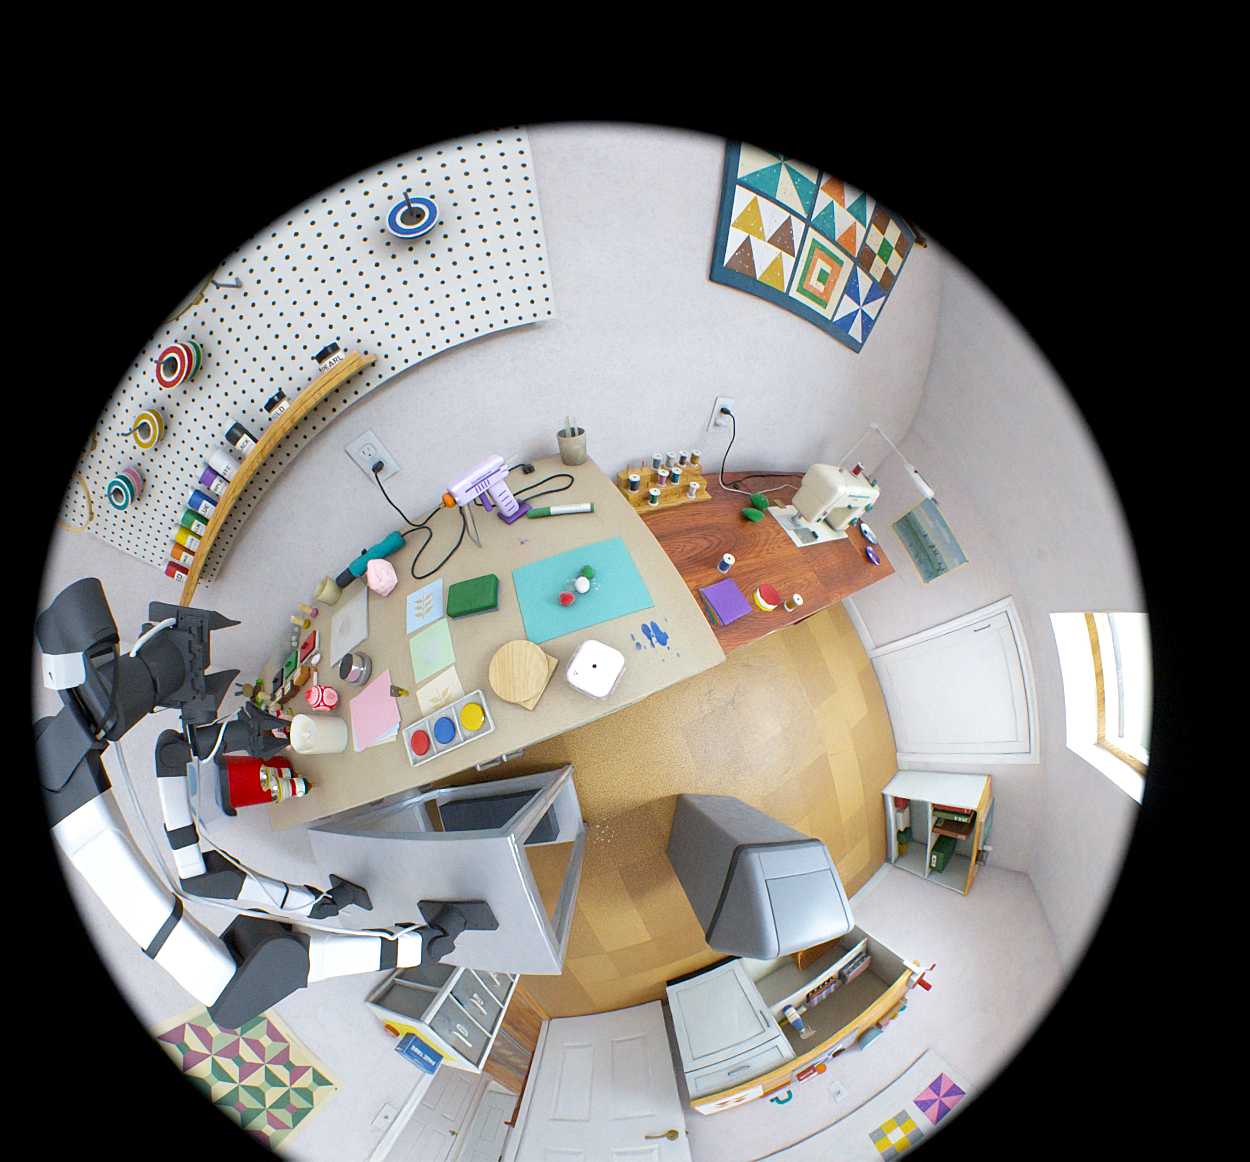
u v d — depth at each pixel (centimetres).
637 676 31.6
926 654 66.1
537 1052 51.5
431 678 33.6
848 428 32.3
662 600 33.3
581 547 35.6
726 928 40.7
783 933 27.8
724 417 38.0
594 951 95.7
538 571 35.3
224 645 23.3
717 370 24.5
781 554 51.2
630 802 112.0
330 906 23.7
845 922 24.0
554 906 103.2
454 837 36.4
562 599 32.2
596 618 33.2
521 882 33.3
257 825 26.8
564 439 33.7
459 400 22.9
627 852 107.3
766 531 52.7
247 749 16.9
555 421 34.6
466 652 33.9
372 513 34.5
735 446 48.8
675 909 98.7
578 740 118.9
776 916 31.7
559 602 34.0
